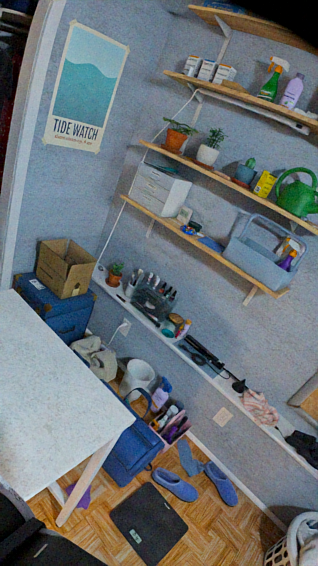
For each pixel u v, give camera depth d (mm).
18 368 750
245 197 1423
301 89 1039
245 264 1321
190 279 1750
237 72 1267
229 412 1592
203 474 1640
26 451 596
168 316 1808
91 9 1105
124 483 1396
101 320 2128
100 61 1317
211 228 1586
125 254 2043
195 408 1749
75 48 1202
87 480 921
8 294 963
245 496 1607
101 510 1325
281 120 1114
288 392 1513
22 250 1774
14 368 746
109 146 1703
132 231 1953
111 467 1419
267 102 1064
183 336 1827
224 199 1497
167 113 1572
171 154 1410
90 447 649
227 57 1272
